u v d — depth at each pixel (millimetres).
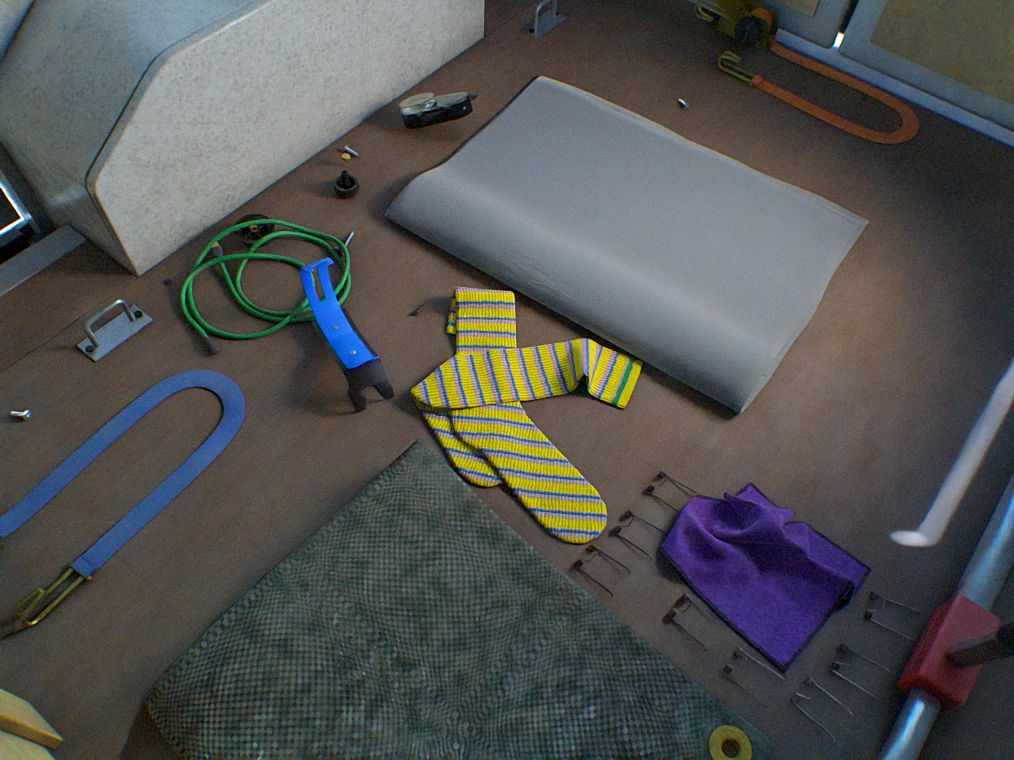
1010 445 1010
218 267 1124
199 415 991
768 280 1135
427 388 1004
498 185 1224
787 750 803
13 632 839
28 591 863
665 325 1044
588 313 1072
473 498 930
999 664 858
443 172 1221
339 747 789
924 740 772
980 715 828
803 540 907
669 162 1266
